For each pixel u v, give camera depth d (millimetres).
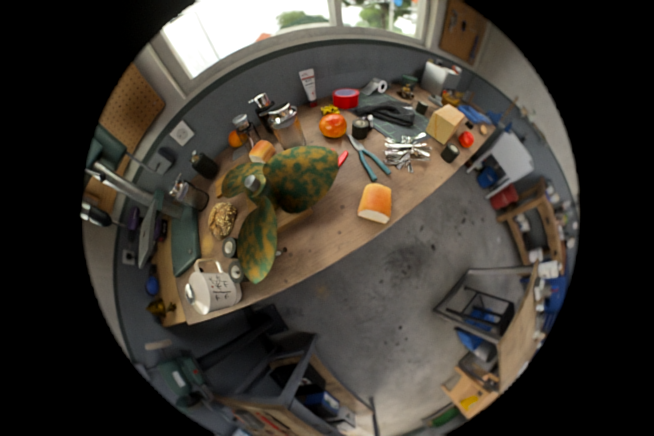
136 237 248
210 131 350
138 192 135
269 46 218
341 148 358
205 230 321
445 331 691
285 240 284
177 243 287
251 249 214
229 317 699
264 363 550
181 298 241
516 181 658
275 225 201
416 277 958
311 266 259
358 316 910
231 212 303
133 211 170
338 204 299
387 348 751
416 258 1016
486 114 411
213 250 294
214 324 530
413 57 371
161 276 276
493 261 804
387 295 944
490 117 393
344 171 328
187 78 138
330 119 323
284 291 1043
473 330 315
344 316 923
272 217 204
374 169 322
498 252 816
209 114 294
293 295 1025
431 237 1056
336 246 268
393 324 838
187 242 282
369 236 268
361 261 1074
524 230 538
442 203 1150
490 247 871
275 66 285
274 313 962
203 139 352
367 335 832
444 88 404
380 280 998
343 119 332
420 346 692
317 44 257
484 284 751
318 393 434
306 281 1062
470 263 883
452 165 305
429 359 596
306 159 260
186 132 269
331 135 354
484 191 1111
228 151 442
